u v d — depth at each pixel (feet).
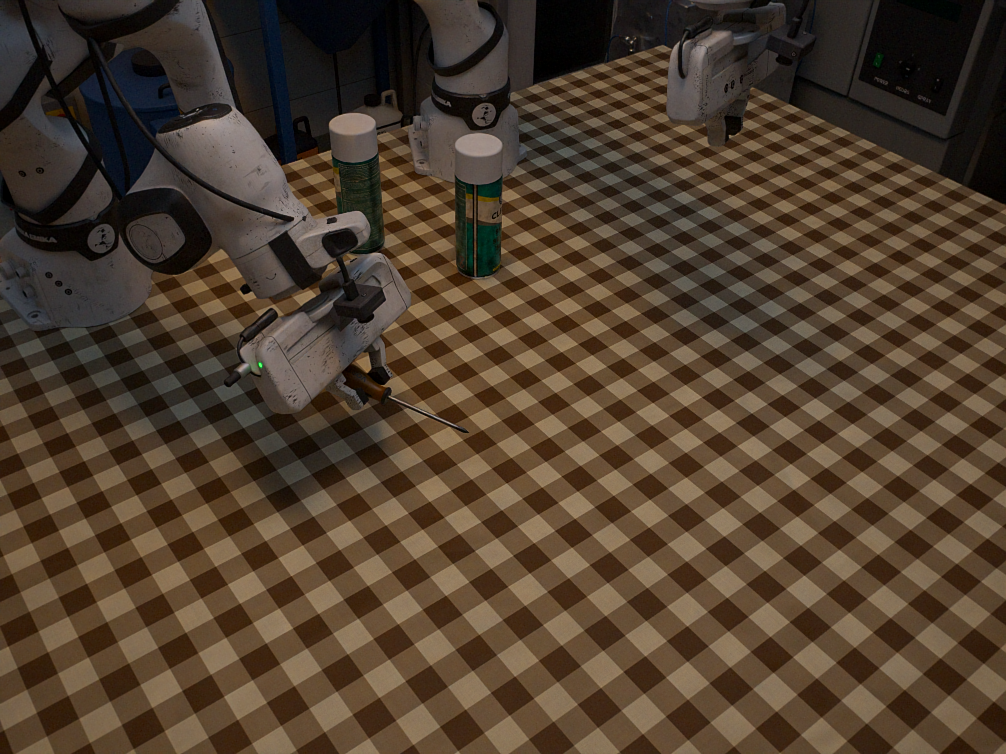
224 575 3.067
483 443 3.530
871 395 3.763
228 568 3.088
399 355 3.898
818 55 8.681
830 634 2.939
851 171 5.092
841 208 4.809
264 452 3.477
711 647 2.898
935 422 3.653
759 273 4.373
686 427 3.611
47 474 3.380
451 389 3.749
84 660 2.830
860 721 2.724
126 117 7.795
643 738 2.675
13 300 4.079
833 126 5.478
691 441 3.555
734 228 4.654
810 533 3.236
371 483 3.373
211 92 3.104
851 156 5.216
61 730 2.665
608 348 3.953
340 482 3.374
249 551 3.141
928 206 4.837
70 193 3.661
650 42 7.712
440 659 2.852
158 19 2.685
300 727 2.683
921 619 2.985
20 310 4.027
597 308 4.156
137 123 2.675
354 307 2.954
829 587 3.071
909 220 4.735
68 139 3.591
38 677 2.786
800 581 3.086
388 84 10.719
